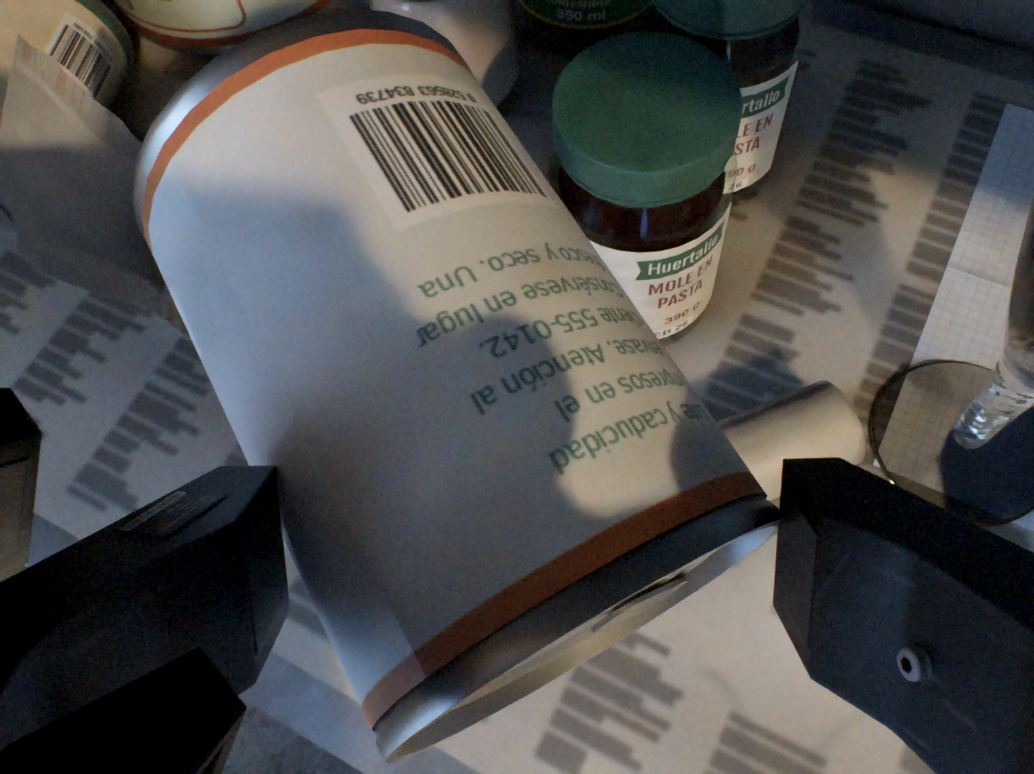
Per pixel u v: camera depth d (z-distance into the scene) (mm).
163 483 378
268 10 476
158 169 153
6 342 418
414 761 321
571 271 139
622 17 442
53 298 428
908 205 409
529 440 120
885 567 109
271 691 336
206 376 400
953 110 432
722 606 335
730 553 163
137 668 106
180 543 112
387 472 122
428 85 152
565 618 110
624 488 118
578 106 296
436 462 120
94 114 295
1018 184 409
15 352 415
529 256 136
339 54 148
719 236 331
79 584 102
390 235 133
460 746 321
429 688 116
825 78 448
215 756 92
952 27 463
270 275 136
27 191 255
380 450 123
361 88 145
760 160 393
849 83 445
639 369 133
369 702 128
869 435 361
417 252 132
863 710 116
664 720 319
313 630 345
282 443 134
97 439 391
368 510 123
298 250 135
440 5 375
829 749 310
